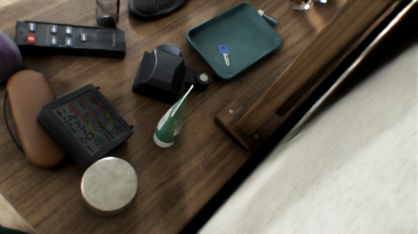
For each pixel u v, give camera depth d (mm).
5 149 503
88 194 459
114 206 462
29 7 615
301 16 820
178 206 539
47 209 485
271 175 415
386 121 227
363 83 435
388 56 458
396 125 205
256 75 702
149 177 545
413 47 371
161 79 563
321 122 443
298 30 796
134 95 600
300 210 216
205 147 597
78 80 582
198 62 673
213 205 691
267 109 526
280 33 775
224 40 712
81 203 500
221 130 621
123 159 546
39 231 471
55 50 578
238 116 626
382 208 137
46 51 577
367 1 336
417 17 563
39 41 567
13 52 520
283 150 515
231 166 596
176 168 565
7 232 1124
